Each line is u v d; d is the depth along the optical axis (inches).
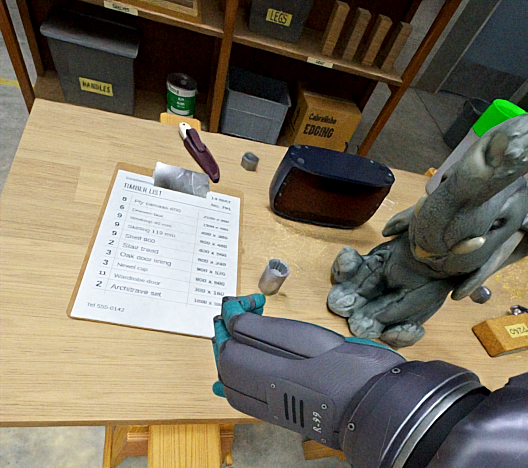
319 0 53.98
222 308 7.80
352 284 16.33
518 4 95.79
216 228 18.08
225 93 61.82
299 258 18.77
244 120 61.35
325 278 18.50
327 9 55.07
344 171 17.46
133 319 14.29
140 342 14.06
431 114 104.45
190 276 16.10
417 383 4.17
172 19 46.28
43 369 12.60
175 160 20.26
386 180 17.94
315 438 6.04
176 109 59.46
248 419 13.76
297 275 18.10
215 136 22.44
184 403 13.27
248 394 6.98
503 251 11.59
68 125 19.46
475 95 118.26
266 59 61.04
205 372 14.12
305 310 17.06
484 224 10.20
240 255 17.64
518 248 12.91
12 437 35.88
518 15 98.11
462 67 109.83
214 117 58.96
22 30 72.90
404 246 13.97
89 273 14.85
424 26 96.39
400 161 85.31
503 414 3.37
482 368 18.08
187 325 14.76
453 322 19.28
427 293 14.04
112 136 19.93
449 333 18.77
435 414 3.91
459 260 11.52
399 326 15.44
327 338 5.50
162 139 20.93
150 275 15.58
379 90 103.70
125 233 16.41
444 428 3.86
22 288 13.95
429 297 14.15
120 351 13.66
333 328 16.93
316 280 18.26
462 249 10.67
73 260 15.19
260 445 41.87
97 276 14.88
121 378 13.14
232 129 62.91
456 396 3.96
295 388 5.76
